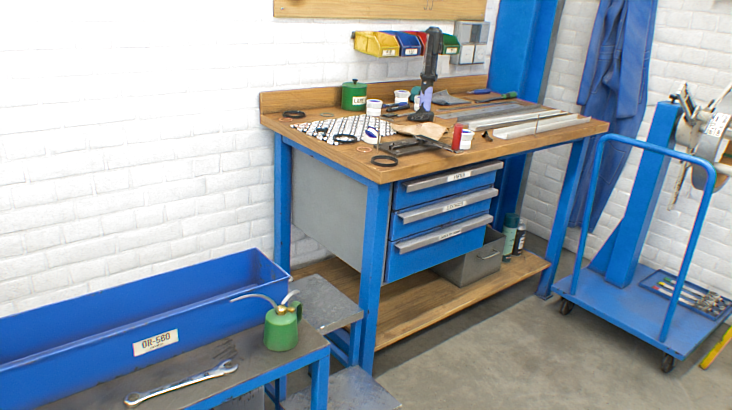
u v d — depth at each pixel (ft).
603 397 6.445
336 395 5.190
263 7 5.911
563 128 6.773
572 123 6.942
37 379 3.060
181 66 5.564
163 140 5.739
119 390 3.311
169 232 6.172
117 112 5.317
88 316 3.687
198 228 6.403
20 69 4.647
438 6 7.524
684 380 6.836
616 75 8.166
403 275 5.716
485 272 7.581
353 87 6.610
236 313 3.849
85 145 5.239
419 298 6.991
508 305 8.183
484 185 6.090
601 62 8.472
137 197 5.776
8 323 3.352
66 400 3.198
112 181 5.534
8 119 4.726
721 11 7.338
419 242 5.522
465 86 8.471
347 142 5.394
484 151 5.636
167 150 5.798
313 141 5.512
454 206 5.686
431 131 5.996
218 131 6.107
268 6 5.944
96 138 5.278
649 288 7.860
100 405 3.186
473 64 8.290
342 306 5.360
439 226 5.827
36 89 4.793
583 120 7.115
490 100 7.966
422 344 7.151
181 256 6.404
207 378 3.455
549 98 9.758
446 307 6.843
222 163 6.300
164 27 5.307
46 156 5.050
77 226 5.469
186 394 3.327
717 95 7.597
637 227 7.472
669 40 7.945
